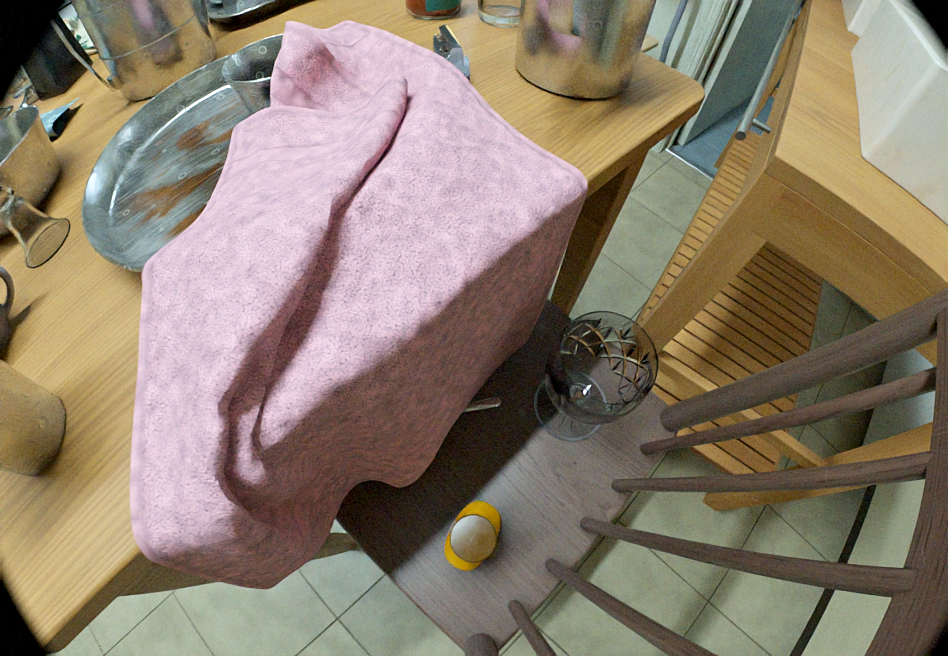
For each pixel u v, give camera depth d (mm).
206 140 280
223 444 157
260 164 244
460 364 310
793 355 846
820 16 554
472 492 449
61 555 140
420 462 365
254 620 712
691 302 461
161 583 241
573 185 261
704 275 419
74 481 159
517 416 493
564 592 783
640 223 1272
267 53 294
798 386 295
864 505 853
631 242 1231
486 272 238
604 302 1121
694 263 416
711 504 857
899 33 278
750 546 829
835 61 424
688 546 251
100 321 203
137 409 169
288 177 236
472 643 357
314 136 262
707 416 414
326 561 785
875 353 223
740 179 1128
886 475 156
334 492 369
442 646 723
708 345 851
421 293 216
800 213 297
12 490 149
